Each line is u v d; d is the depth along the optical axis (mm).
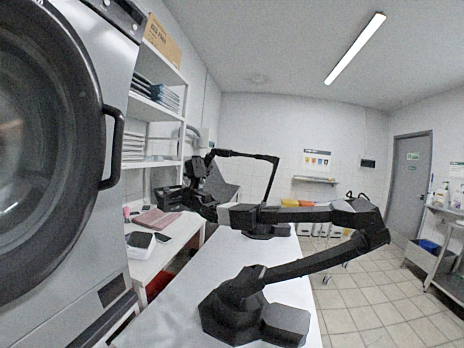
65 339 146
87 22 179
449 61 586
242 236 846
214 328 294
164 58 752
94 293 259
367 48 1108
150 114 919
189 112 1922
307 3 850
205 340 263
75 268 224
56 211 186
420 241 1226
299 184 3034
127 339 220
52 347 114
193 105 2005
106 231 320
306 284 463
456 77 670
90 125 227
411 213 1754
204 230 1160
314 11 914
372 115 2565
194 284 461
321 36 1207
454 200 861
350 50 1213
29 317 101
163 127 1430
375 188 2653
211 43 1636
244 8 1052
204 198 371
